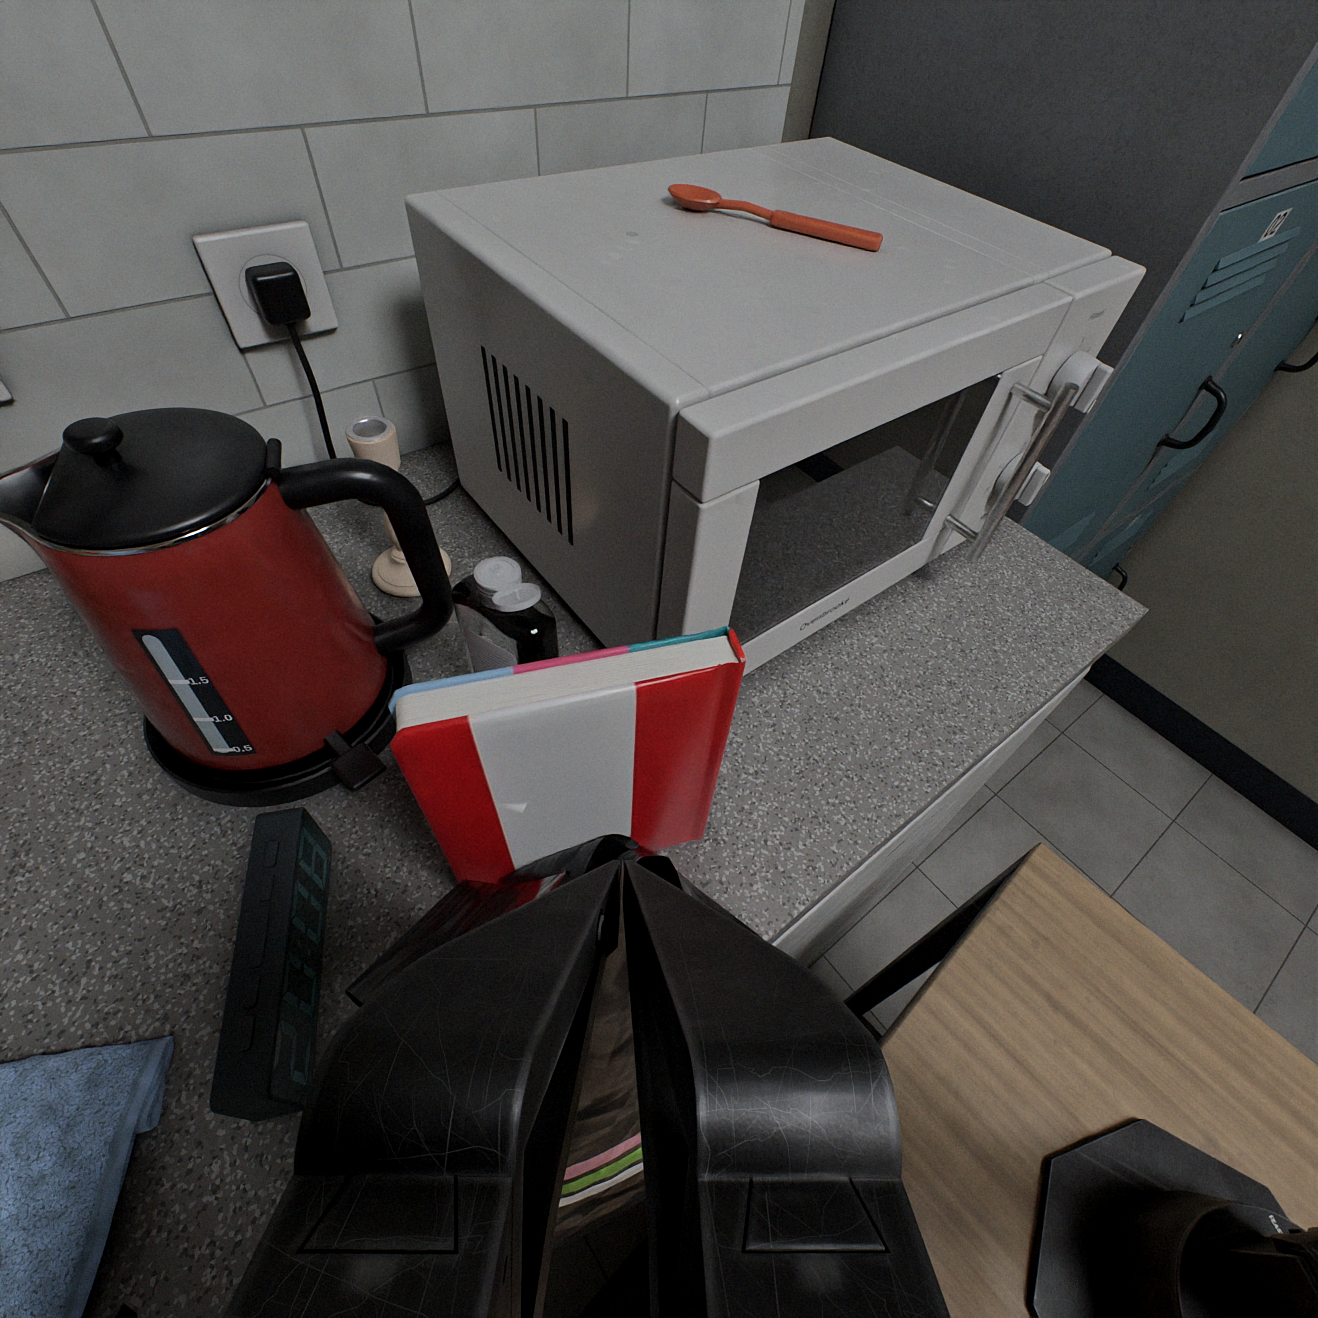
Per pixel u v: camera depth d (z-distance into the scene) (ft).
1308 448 4.148
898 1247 0.185
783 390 1.181
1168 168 1.820
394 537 1.878
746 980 0.264
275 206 1.708
